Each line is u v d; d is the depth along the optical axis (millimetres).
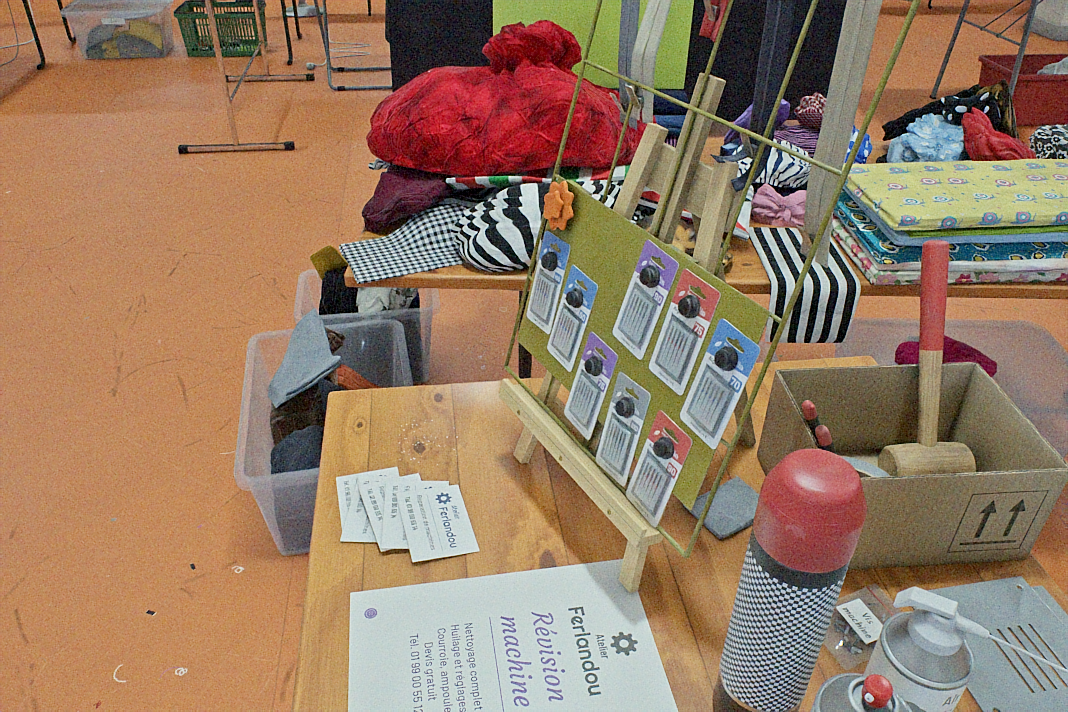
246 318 2688
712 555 910
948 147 1685
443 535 920
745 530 941
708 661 800
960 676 598
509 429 1080
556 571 887
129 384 2387
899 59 5406
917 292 1425
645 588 871
